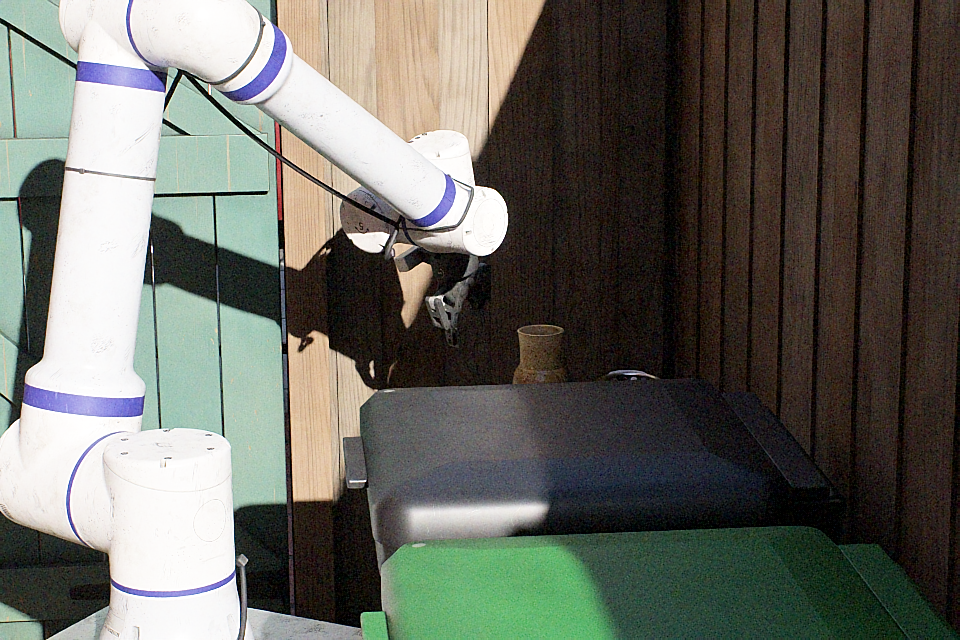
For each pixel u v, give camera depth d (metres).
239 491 3.819
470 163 3.240
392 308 3.799
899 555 2.466
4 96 3.621
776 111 2.990
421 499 2.334
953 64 2.191
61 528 2.733
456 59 3.713
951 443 2.237
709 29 3.476
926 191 2.317
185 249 3.709
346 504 3.868
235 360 3.763
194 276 3.722
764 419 2.656
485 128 3.746
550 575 2.044
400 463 2.434
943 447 2.265
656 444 2.465
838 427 2.701
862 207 2.578
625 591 2.000
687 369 3.731
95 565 3.804
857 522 2.647
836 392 2.706
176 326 3.739
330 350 3.805
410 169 2.952
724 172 3.374
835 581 2.042
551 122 3.748
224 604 2.676
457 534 2.333
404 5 3.678
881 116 2.462
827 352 2.769
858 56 2.554
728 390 3.412
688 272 3.693
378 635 1.995
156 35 2.651
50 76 3.620
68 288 2.742
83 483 2.682
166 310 3.731
